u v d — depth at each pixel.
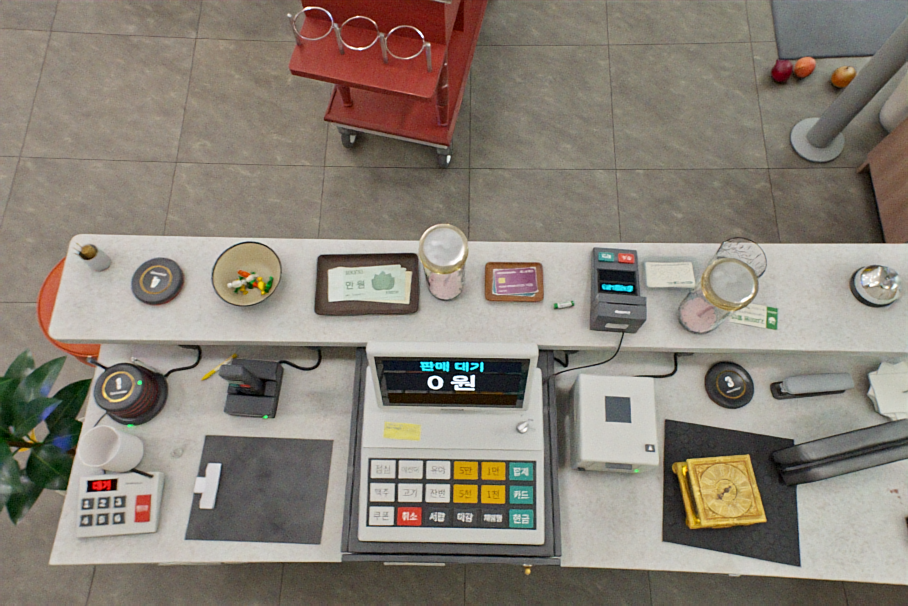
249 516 1.321
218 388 1.412
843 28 2.848
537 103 2.755
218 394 1.408
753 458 1.350
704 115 2.724
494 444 1.193
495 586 2.128
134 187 2.632
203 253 1.343
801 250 1.333
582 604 2.110
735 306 1.106
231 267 1.304
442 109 2.309
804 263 1.324
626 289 1.259
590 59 2.826
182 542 1.310
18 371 1.709
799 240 2.530
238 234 2.561
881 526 1.312
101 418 1.392
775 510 1.316
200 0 2.942
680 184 2.618
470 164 2.660
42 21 2.899
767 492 1.328
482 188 2.622
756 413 1.385
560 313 1.293
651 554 1.294
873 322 1.282
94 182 2.640
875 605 2.112
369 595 2.123
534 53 2.840
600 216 2.575
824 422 1.378
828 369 1.416
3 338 2.426
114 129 2.722
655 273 1.312
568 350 1.335
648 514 1.318
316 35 1.999
